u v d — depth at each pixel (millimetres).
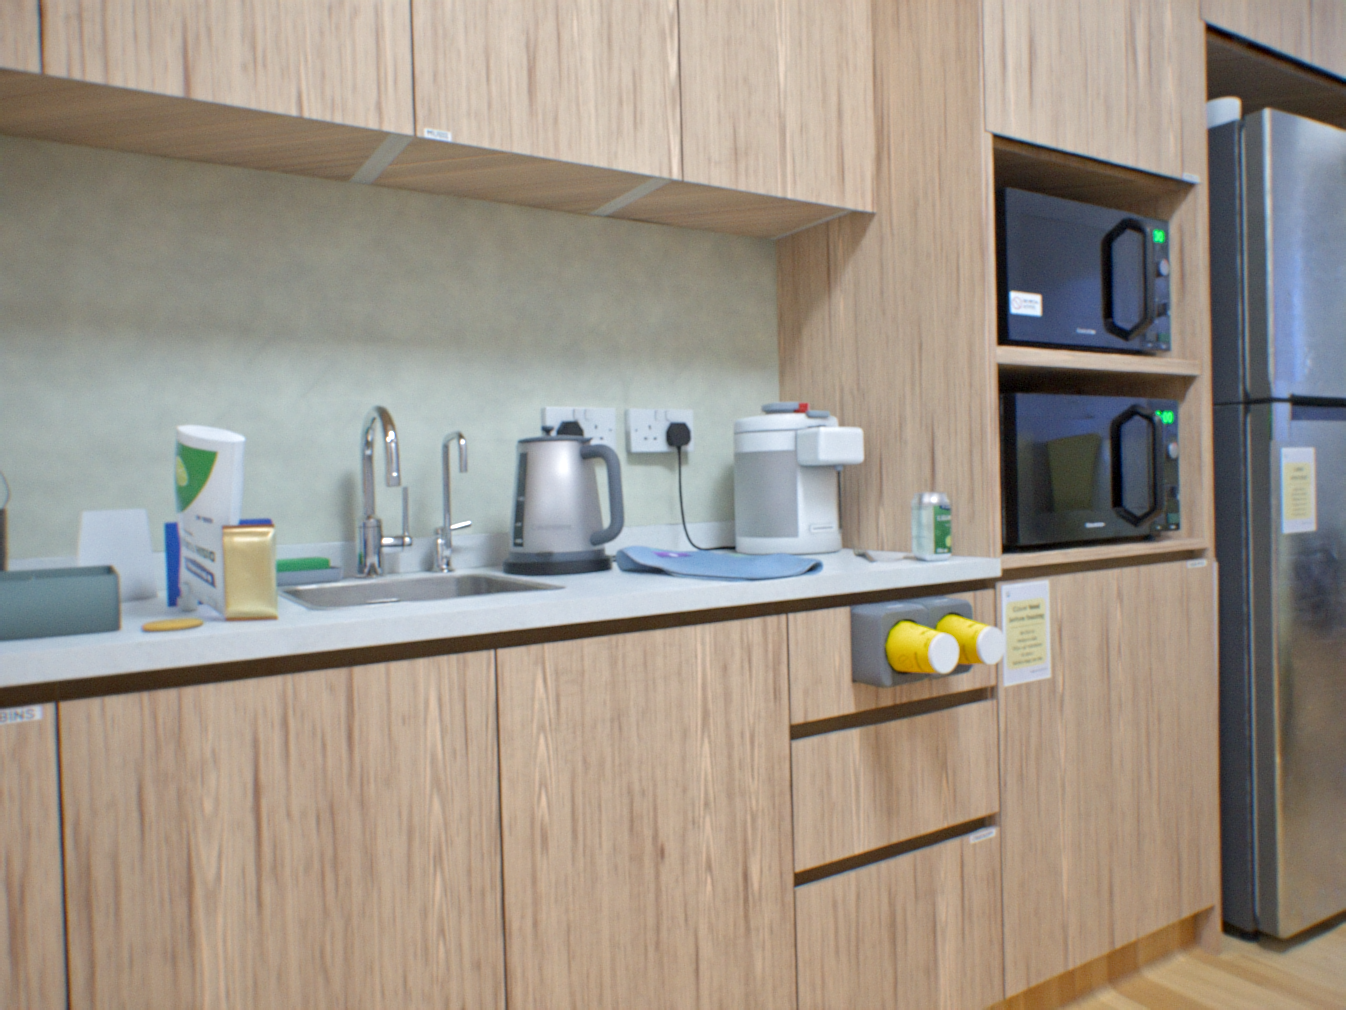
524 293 1835
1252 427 2042
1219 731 2122
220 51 1267
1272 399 2078
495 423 1804
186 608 1213
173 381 1522
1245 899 2086
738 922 1395
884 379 1878
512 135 1482
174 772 1013
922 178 1779
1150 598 1925
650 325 1981
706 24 1670
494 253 1803
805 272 2067
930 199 1764
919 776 1587
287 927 1072
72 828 966
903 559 1700
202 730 1027
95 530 1302
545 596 1283
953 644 1421
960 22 1693
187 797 1020
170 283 1520
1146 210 2111
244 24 1283
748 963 1404
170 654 999
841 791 1498
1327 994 1892
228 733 1041
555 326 1869
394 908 1134
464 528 1716
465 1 1443
